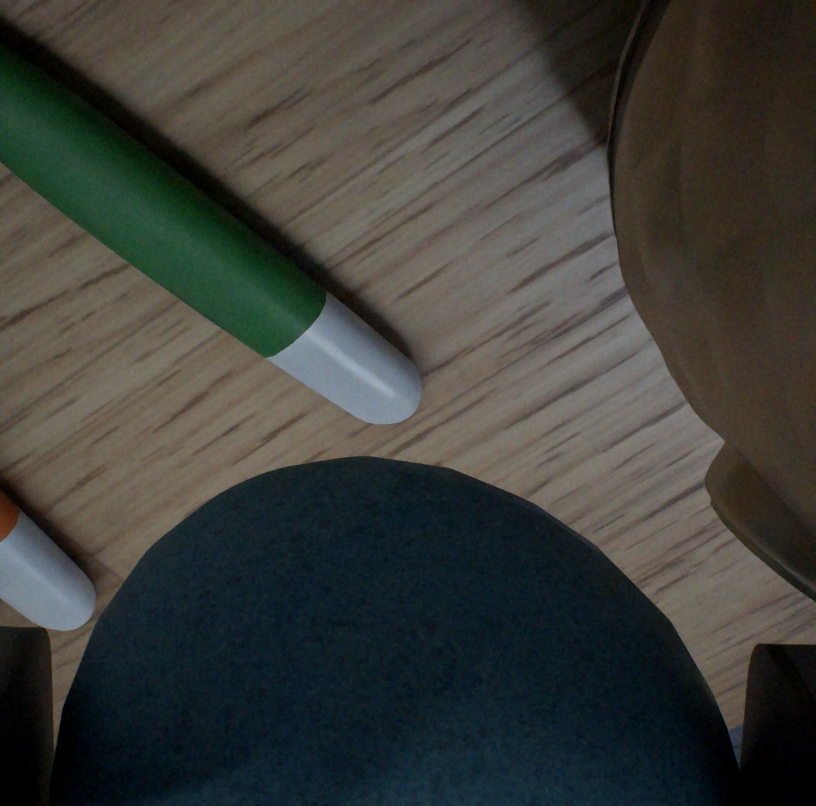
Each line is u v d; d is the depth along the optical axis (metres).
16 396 0.249
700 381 0.178
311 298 0.231
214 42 0.215
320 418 0.255
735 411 0.172
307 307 0.231
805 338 0.152
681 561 0.278
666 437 0.261
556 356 0.250
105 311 0.241
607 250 0.238
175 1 0.211
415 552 0.120
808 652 0.131
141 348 0.245
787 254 0.153
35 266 0.235
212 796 0.113
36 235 0.232
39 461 0.258
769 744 0.129
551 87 0.222
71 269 0.236
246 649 0.116
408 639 0.115
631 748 0.117
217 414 0.254
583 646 0.120
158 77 0.218
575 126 0.226
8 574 0.259
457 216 0.234
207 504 0.133
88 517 0.265
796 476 0.160
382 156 0.227
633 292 0.195
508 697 0.114
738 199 0.161
